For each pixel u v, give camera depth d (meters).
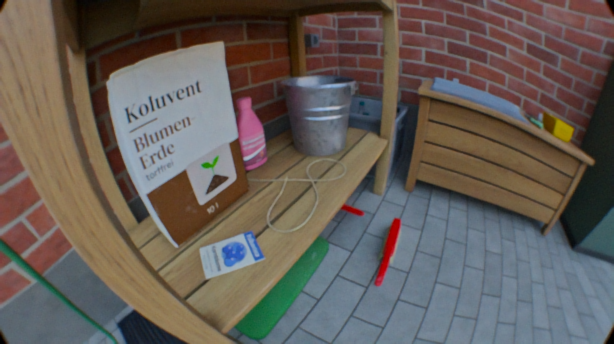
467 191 0.703
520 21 0.340
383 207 0.812
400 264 0.579
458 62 0.737
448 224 0.683
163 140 0.293
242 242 0.380
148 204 0.298
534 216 0.476
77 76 0.178
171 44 0.402
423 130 0.719
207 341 0.190
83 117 0.228
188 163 0.349
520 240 0.492
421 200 0.822
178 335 0.148
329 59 1.054
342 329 0.426
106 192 0.320
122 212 0.367
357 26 0.951
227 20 0.510
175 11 0.285
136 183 0.285
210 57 0.333
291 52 0.779
